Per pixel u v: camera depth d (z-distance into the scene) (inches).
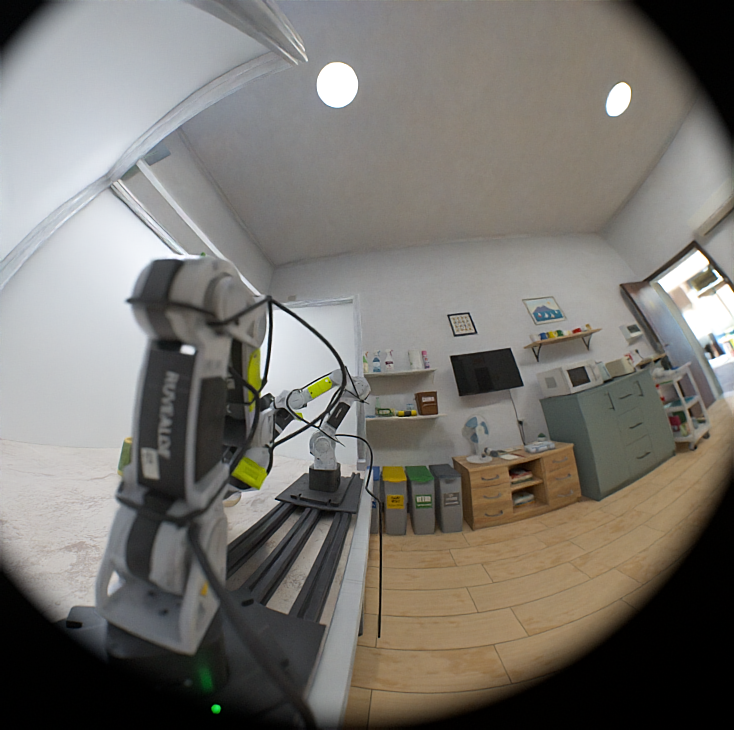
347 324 41.03
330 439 16.99
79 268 13.04
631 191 41.06
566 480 24.76
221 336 5.12
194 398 3.82
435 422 57.22
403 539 30.43
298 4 20.55
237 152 62.59
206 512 2.86
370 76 40.38
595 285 60.20
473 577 14.37
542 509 23.96
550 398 43.22
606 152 34.83
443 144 58.31
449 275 90.00
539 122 39.56
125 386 17.62
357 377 20.94
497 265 85.32
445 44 27.77
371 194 82.25
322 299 44.78
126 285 19.49
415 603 12.16
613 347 43.71
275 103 47.82
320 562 5.73
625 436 19.99
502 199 74.83
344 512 10.91
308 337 41.40
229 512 10.22
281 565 5.27
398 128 55.48
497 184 68.58
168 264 3.61
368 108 50.02
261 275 112.76
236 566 4.96
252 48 6.81
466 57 29.60
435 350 71.70
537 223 82.26
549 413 42.84
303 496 12.61
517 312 69.12
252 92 43.39
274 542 7.80
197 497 2.92
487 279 82.60
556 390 41.55
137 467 2.87
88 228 13.65
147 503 2.43
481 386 55.42
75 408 10.71
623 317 46.45
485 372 57.47
